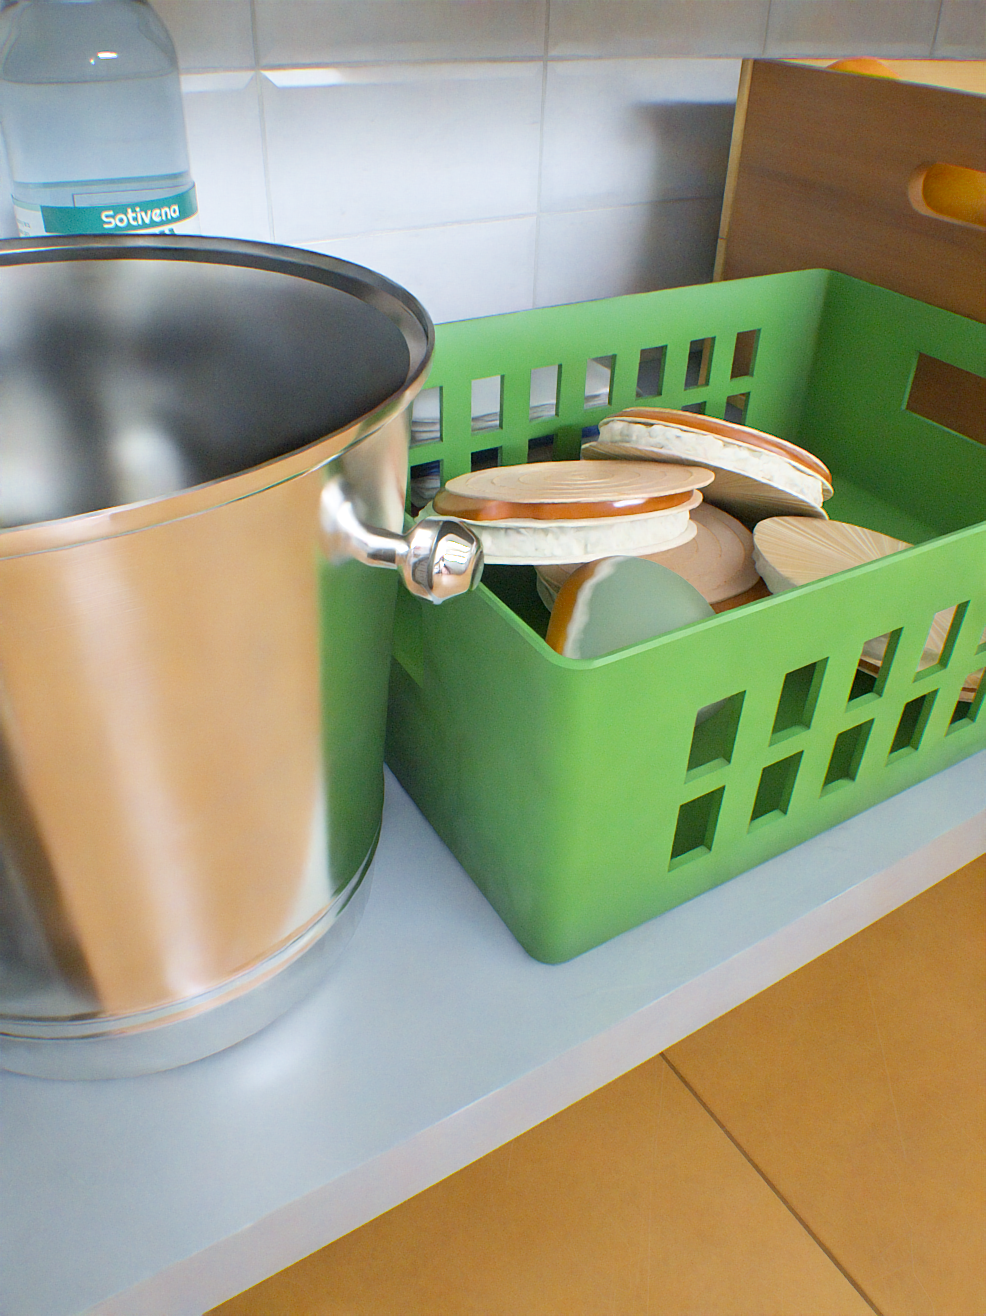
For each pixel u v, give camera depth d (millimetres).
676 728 291
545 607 495
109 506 366
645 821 309
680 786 309
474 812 335
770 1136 459
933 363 578
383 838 375
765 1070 487
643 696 275
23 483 350
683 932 344
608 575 387
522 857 311
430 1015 314
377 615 259
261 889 264
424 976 326
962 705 441
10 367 332
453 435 509
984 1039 503
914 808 396
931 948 549
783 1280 407
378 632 265
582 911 317
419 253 682
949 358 529
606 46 676
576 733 270
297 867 272
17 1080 290
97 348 338
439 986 323
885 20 789
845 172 588
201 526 187
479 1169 443
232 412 346
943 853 396
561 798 284
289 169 607
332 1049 303
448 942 338
